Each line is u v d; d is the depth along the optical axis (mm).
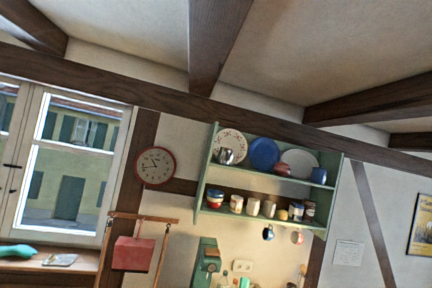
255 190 1271
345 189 1431
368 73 737
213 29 474
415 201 1590
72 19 825
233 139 1197
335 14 497
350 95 951
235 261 1236
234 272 1255
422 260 1628
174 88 1137
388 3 435
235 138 1201
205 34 503
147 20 709
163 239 1149
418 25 475
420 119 1088
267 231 1157
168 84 1128
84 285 1061
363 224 1478
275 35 634
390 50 585
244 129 1239
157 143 1125
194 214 1016
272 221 1063
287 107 1304
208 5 396
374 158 1480
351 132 1427
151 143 1116
